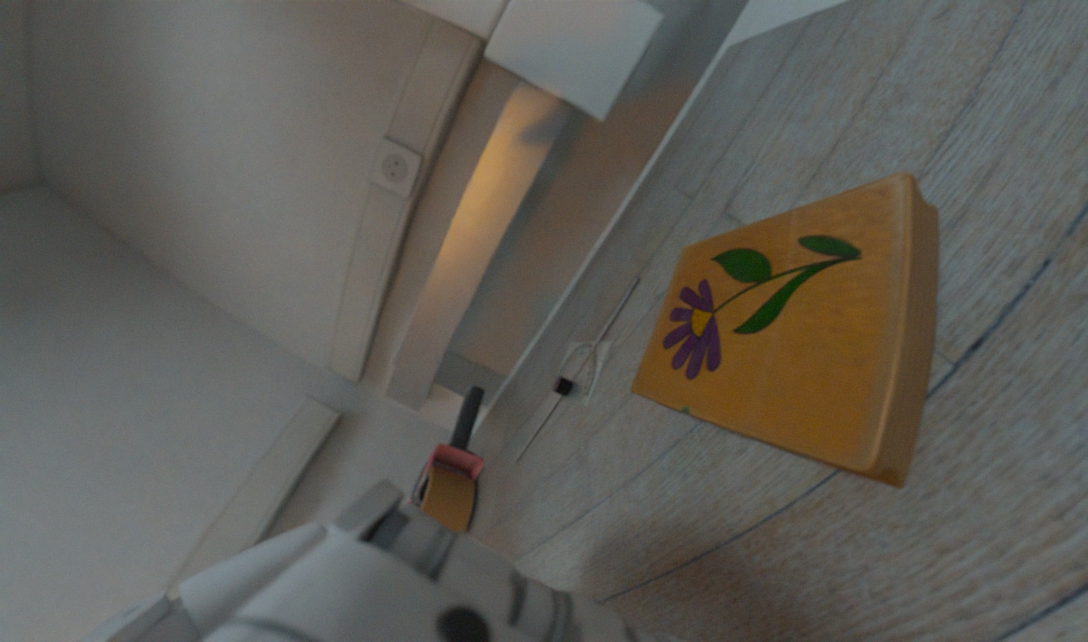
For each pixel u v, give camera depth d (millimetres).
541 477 224
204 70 510
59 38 430
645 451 142
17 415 312
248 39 487
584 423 209
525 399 356
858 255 64
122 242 724
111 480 378
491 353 795
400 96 502
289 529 526
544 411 285
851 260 65
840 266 68
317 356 851
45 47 434
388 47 503
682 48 481
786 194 129
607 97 343
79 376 444
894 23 91
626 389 183
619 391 189
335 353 774
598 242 388
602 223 634
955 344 51
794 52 159
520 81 391
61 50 446
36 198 585
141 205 663
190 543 401
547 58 328
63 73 476
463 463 386
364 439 778
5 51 362
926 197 68
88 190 645
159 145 585
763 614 61
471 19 311
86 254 618
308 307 774
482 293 721
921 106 75
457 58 472
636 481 136
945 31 69
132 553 328
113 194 649
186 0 437
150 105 538
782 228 92
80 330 500
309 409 713
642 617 91
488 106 548
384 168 551
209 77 517
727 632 65
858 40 110
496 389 773
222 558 394
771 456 86
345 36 493
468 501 323
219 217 670
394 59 513
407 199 585
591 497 159
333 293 748
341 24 482
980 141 55
